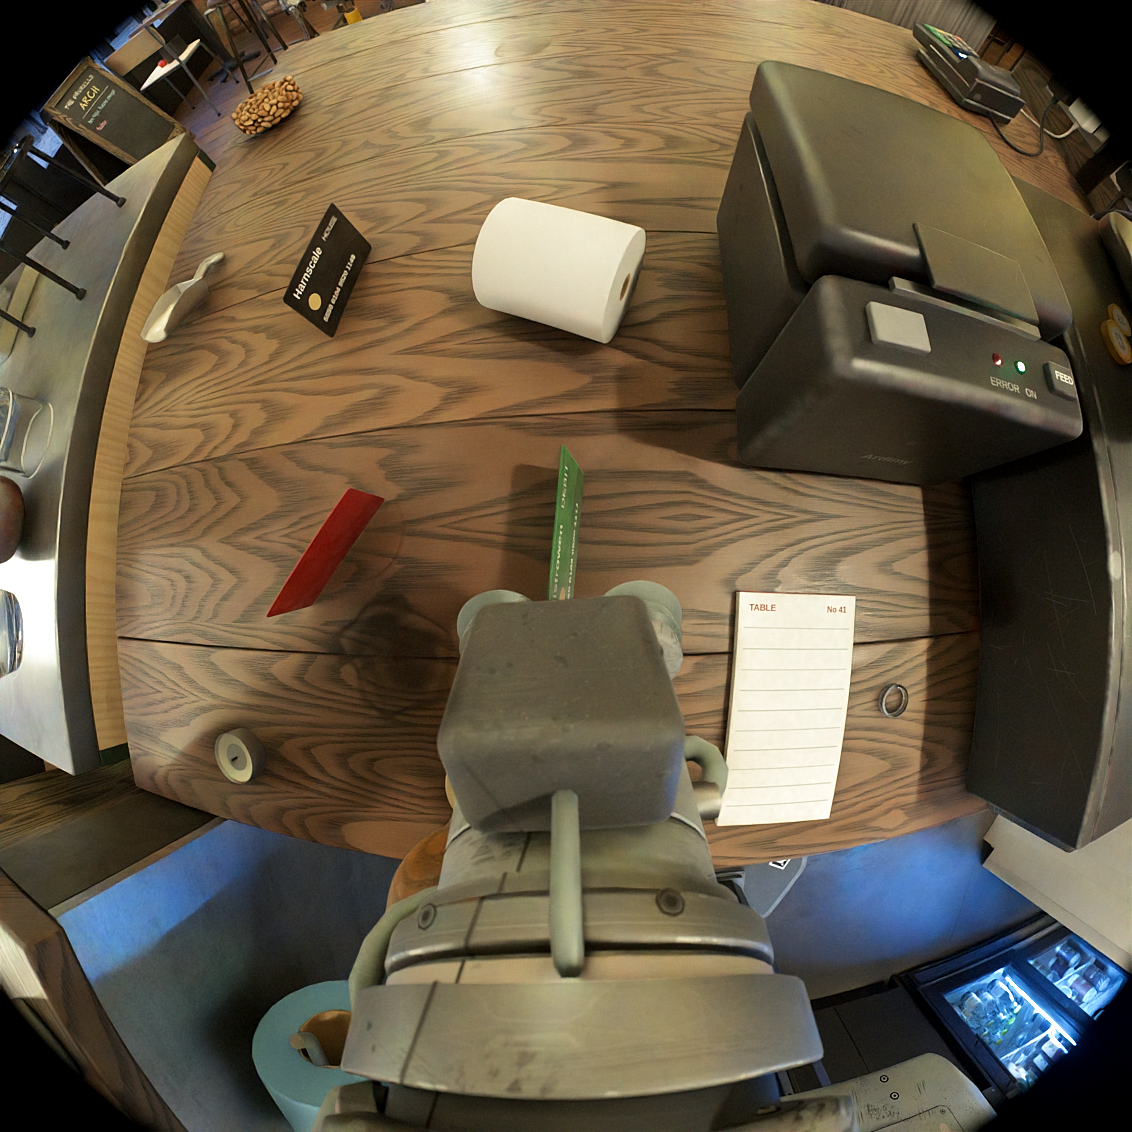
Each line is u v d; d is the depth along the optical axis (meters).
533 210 0.192
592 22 0.278
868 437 0.167
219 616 0.270
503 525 0.255
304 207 0.286
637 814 0.057
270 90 0.274
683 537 0.246
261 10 0.755
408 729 0.254
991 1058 0.434
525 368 0.259
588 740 0.051
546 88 0.274
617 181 0.262
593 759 0.051
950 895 0.949
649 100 0.265
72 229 0.290
